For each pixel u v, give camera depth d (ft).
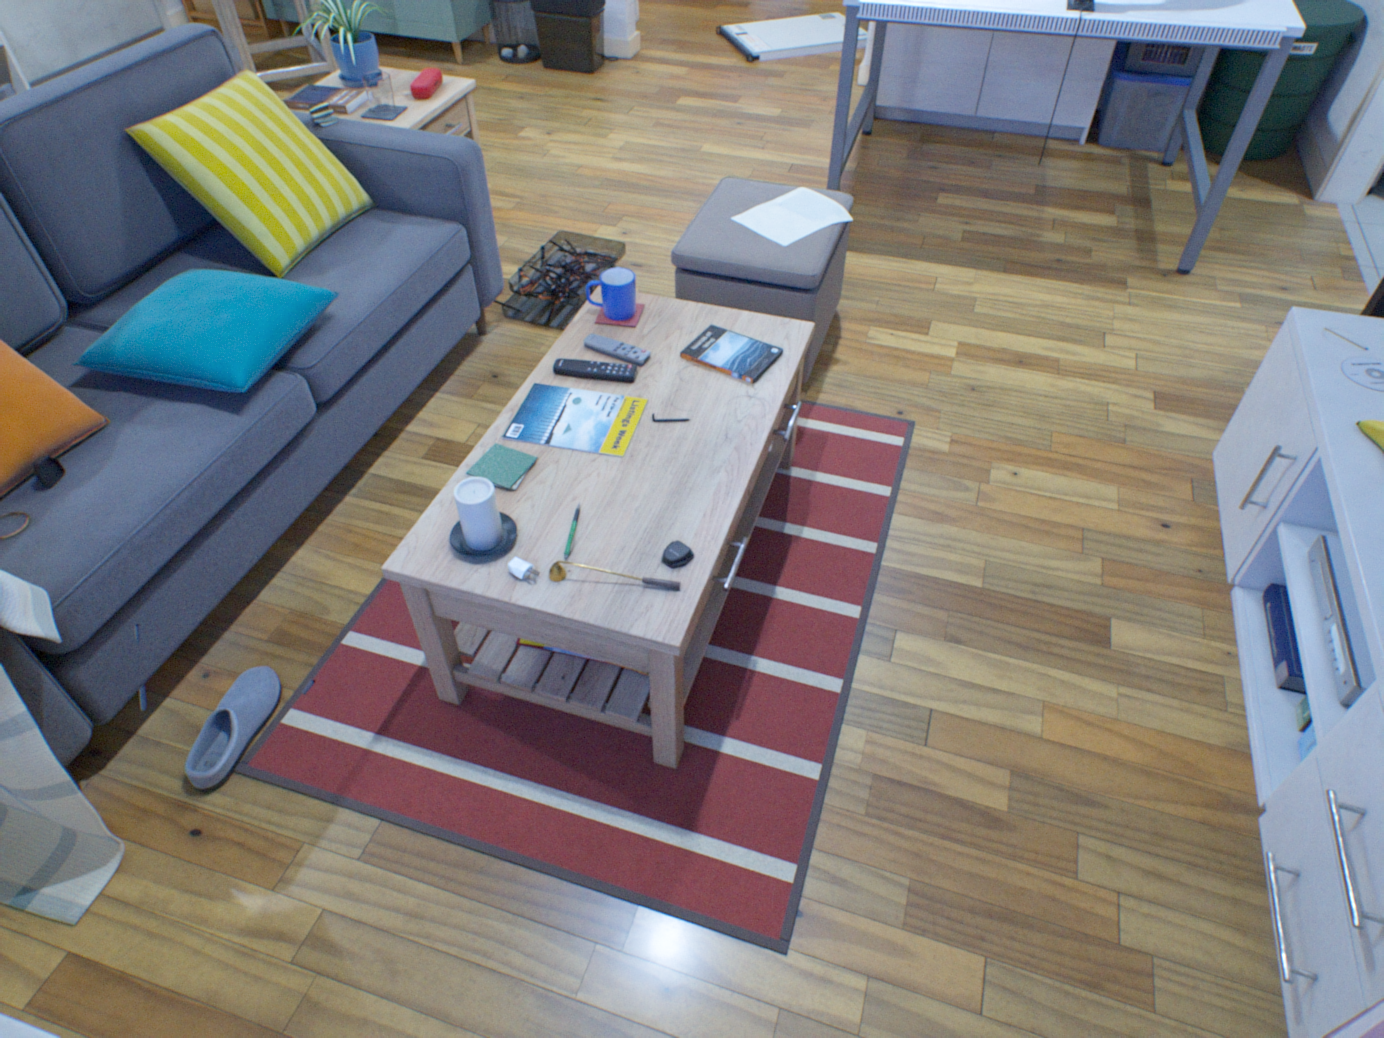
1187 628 6.619
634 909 5.183
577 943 5.053
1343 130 11.140
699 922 5.117
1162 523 7.383
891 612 6.725
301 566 7.068
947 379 8.791
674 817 5.560
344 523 7.403
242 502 6.245
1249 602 6.379
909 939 5.067
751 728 6.004
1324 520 5.928
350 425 7.217
